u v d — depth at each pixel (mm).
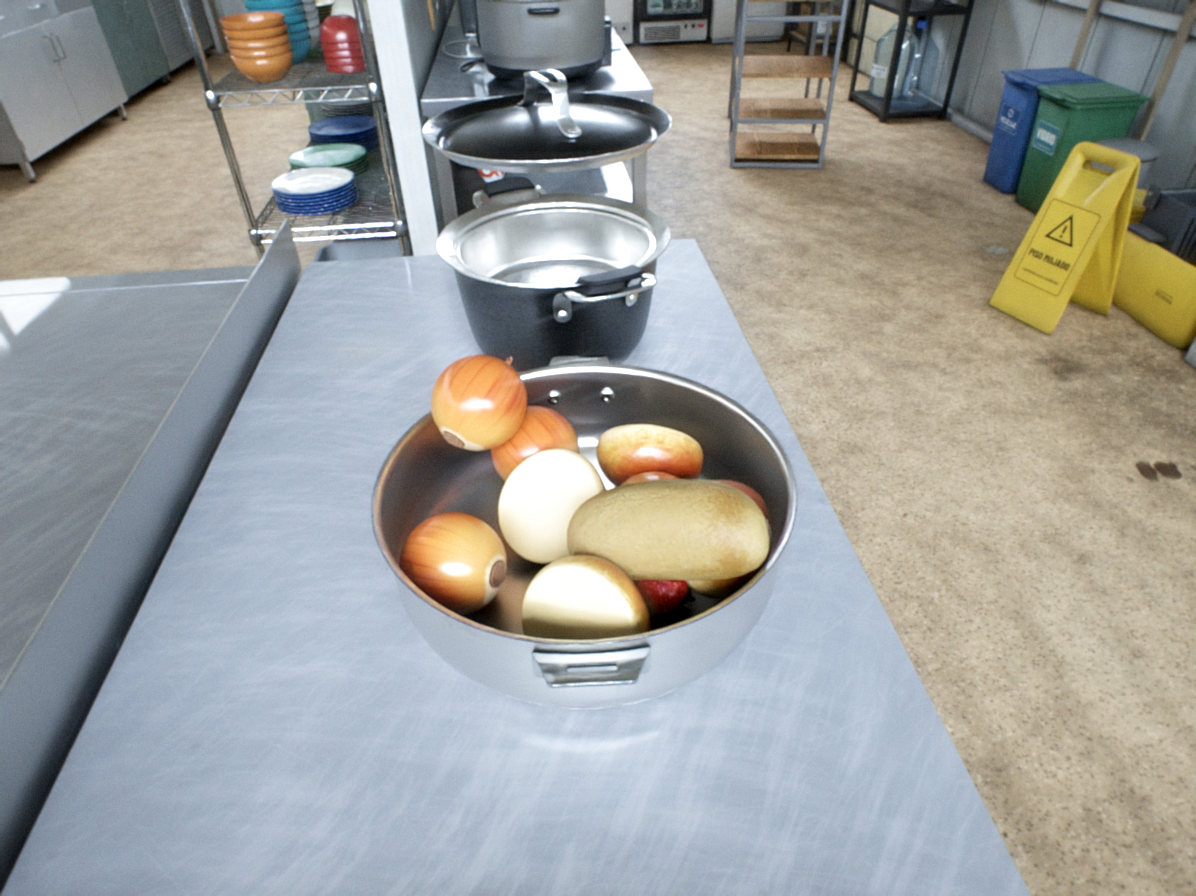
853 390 2423
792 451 755
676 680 510
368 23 2219
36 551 670
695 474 653
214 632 594
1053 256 2622
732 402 655
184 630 596
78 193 4118
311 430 804
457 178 2575
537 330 806
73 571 554
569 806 477
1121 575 1783
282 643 584
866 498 2017
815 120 3978
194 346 953
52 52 4460
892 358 2569
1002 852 449
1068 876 1266
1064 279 2596
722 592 563
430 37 2452
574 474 608
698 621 481
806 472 729
